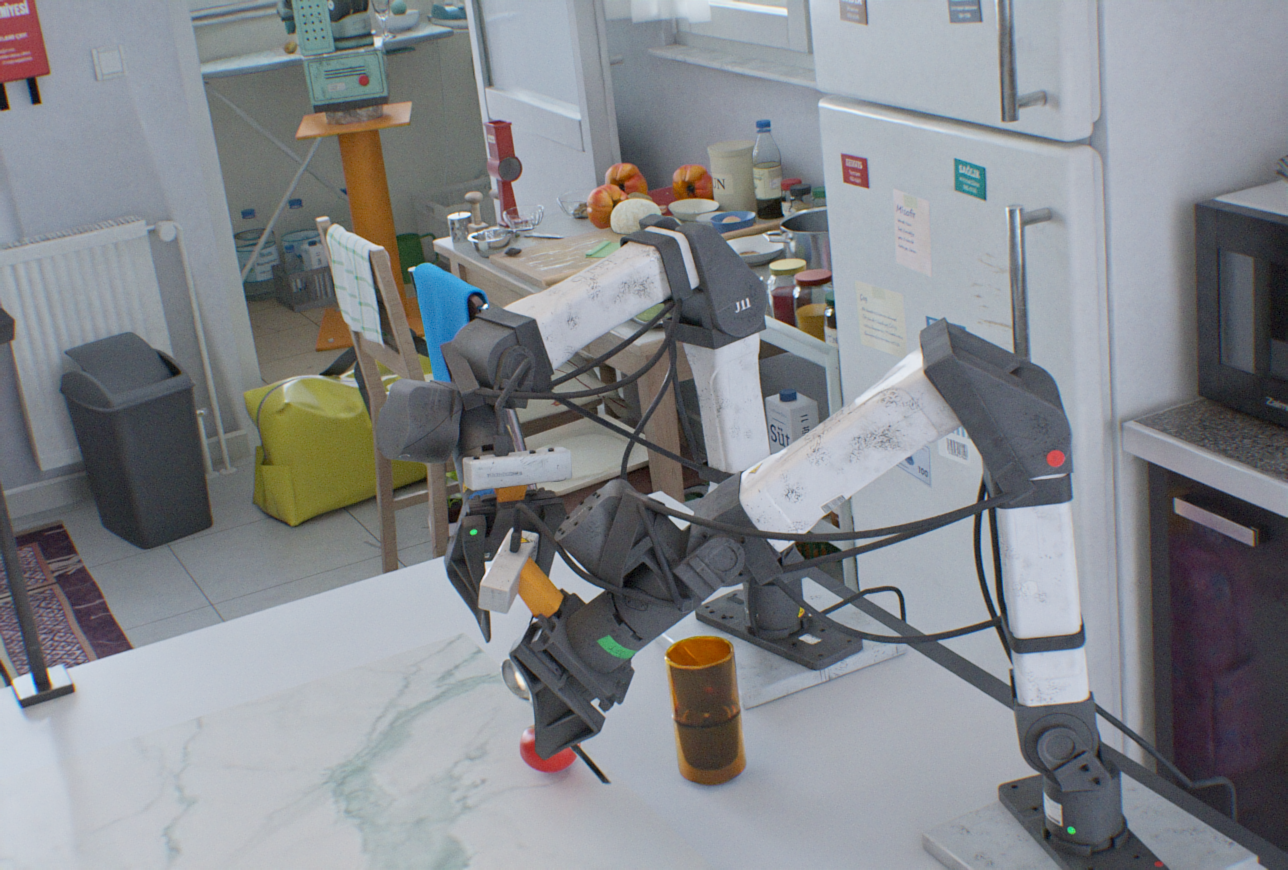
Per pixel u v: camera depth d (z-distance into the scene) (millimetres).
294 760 1932
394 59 7256
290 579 4627
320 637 2202
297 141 7174
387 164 7352
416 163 7402
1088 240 2414
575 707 1571
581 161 4941
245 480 5317
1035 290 2497
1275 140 2507
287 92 7110
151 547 4918
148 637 4409
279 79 7084
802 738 1856
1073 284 2426
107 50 5038
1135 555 2590
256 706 2054
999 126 2481
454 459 1746
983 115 2503
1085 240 2412
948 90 2560
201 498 4973
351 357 5096
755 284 1856
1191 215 2478
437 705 2006
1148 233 2454
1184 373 2543
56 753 2011
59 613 4586
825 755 1820
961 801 1717
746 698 1917
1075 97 2347
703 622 2077
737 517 1491
